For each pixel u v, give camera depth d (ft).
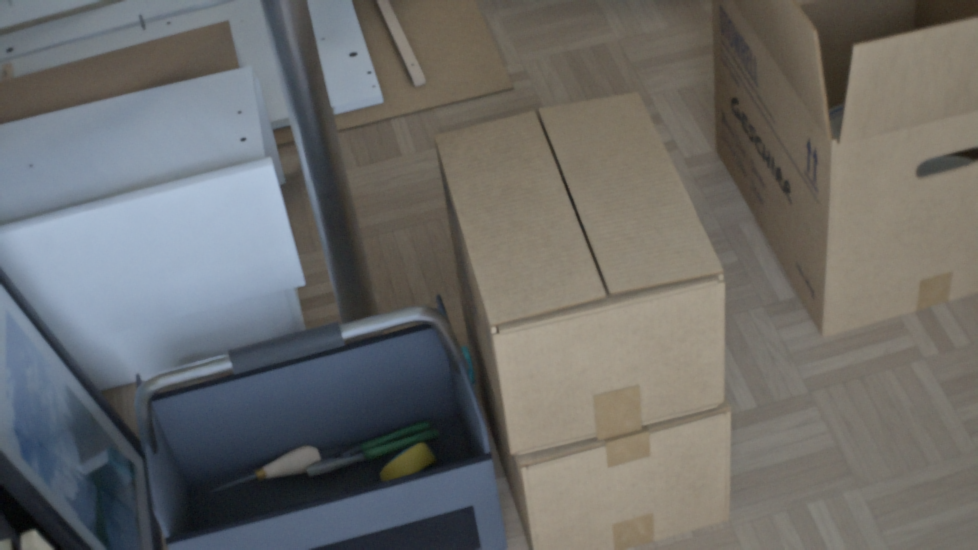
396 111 7.680
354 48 8.054
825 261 5.899
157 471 5.317
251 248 6.037
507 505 5.784
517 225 4.979
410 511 5.341
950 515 5.421
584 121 5.322
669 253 4.785
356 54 8.009
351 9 8.339
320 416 5.944
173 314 6.187
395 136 7.560
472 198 5.114
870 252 5.908
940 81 5.317
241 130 6.113
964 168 5.722
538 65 7.835
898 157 5.598
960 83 5.355
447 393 6.026
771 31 5.730
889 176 5.653
